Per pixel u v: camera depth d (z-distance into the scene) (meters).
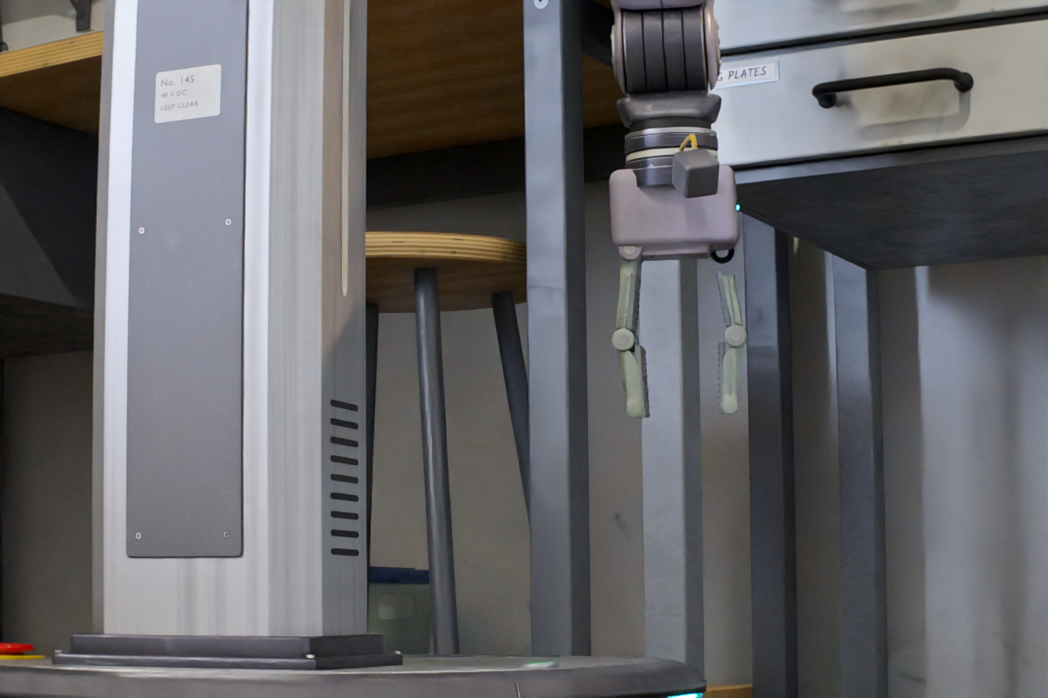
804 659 2.200
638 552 2.314
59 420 2.767
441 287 1.892
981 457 2.128
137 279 1.197
